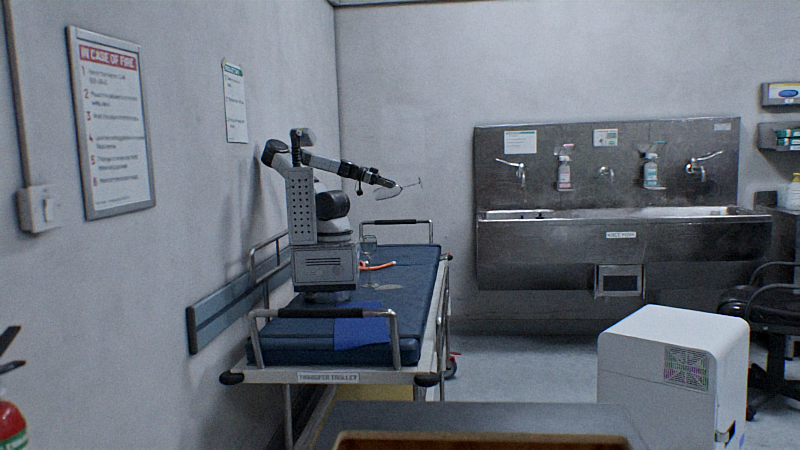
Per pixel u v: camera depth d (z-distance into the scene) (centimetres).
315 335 202.0
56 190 127.7
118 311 155.6
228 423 224.7
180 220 190.1
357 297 249.7
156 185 175.8
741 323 243.2
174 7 188.8
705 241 362.3
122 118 157.9
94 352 145.3
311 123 354.0
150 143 170.6
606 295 380.5
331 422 107.9
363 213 438.1
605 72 407.0
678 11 396.9
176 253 187.1
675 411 223.1
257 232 259.6
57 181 133.3
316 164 267.3
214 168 216.5
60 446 132.7
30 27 125.9
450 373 359.9
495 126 411.4
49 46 131.6
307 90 346.4
